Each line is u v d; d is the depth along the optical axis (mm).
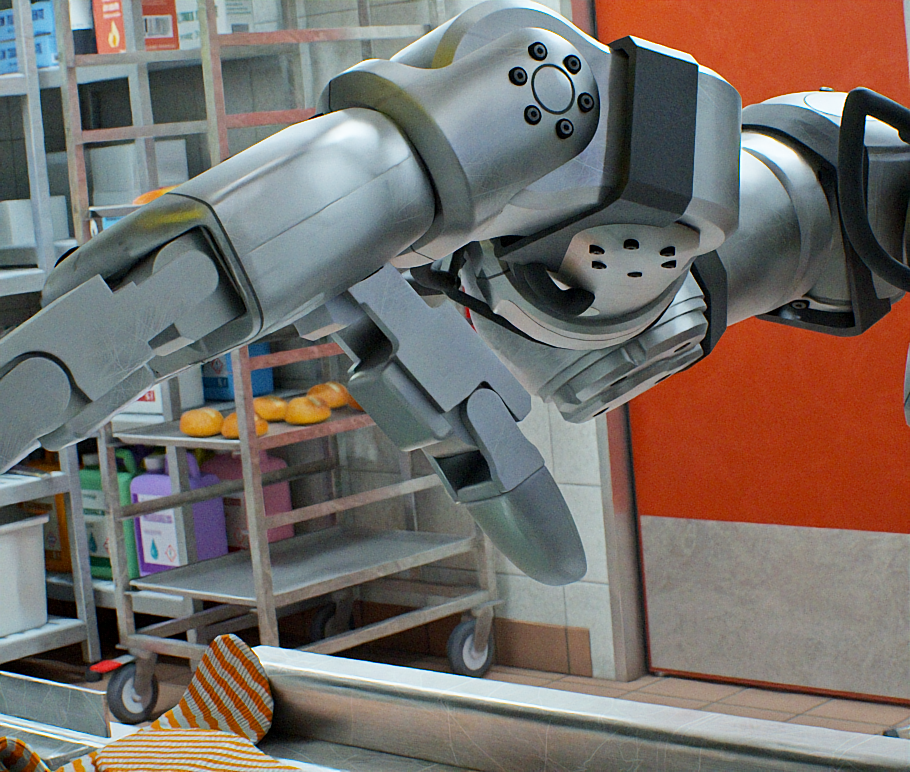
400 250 522
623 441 4286
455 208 532
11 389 447
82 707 998
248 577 4333
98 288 461
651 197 557
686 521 4220
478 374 539
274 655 999
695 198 564
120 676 4280
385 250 513
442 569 4622
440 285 660
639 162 554
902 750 765
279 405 4353
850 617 3983
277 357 4041
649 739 828
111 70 4427
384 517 4722
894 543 3894
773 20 3912
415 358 531
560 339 661
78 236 4225
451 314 538
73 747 979
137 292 465
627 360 694
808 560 4031
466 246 673
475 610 4428
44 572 4652
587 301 617
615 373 696
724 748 803
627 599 4302
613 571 4289
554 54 549
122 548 4297
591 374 698
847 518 3959
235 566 4458
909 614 3892
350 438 4760
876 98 530
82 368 456
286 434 4060
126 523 4741
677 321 701
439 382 533
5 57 4792
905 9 3716
